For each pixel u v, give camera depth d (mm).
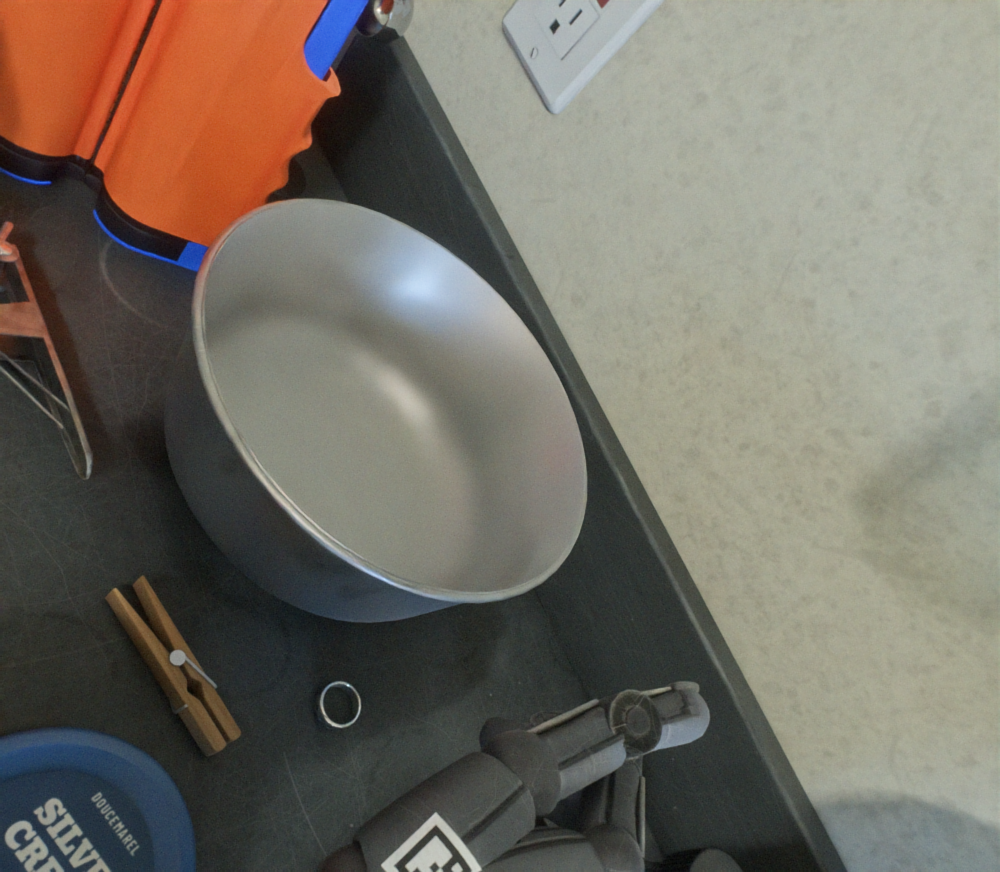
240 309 338
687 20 349
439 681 356
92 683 257
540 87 400
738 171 343
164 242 354
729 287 354
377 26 395
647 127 369
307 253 337
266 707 294
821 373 332
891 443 318
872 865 349
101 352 319
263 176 331
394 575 247
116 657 266
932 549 313
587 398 399
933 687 321
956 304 295
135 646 272
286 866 271
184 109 297
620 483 384
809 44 316
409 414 413
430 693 349
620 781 165
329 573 257
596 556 400
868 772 344
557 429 374
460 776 138
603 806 151
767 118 332
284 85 294
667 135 363
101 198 342
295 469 356
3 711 236
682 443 381
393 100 448
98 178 344
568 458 364
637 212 379
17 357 288
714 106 346
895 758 335
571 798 188
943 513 309
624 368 397
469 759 144
